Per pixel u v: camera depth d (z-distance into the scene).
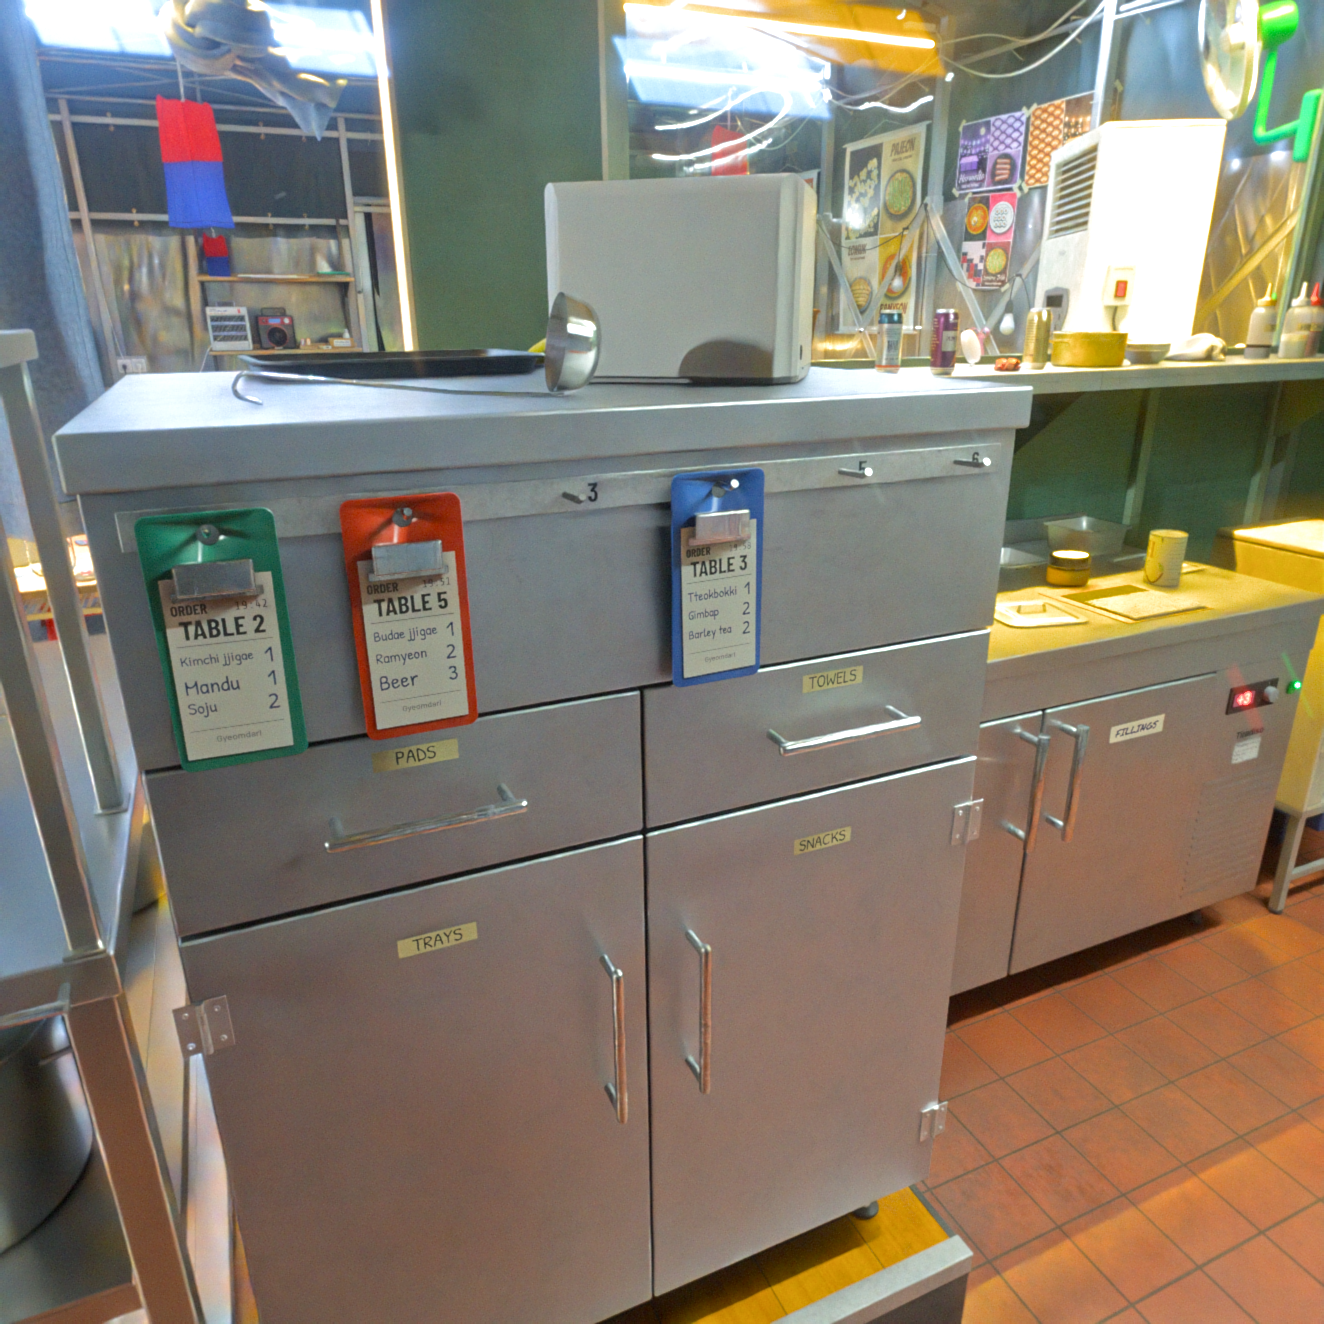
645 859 0.936
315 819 0.781
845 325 5.508
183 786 0.730
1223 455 2.939
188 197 4.152
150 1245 0.835
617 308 0.959
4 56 1.434
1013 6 4.038
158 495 0.662
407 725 0.768
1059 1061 1.986
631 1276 1.108
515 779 0.845
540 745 0.845
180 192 4.171
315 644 0.738
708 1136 1.088
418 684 0.761
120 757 1.061
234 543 0.674
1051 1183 1.710
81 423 0.676
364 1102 0.885
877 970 1.119
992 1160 1.757
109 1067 0.770
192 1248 1.213
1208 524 3.008
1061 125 3.999
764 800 0.970
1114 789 1.980
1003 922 1.966
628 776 0.893
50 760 0.686
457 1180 0.958
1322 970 2.251
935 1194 1.691
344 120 6.060
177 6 1.476
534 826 0.868
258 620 0.696
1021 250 6.078
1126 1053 2.006
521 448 0.744
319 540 0.715
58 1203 0.910
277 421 0.679
